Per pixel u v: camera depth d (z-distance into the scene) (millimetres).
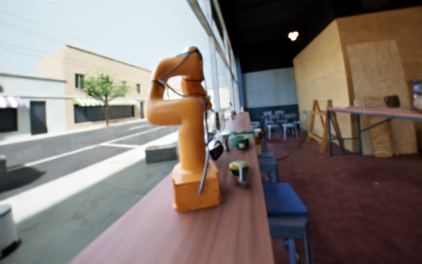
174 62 447
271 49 5777
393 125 2157
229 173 452
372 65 2338
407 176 1488
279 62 5675
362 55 2407
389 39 2268
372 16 2357
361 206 1211
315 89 3885
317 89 3766
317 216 1205
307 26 3860
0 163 1739
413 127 2043
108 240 215
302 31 4247
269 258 173
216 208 291
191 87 602
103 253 191
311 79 4075
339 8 2558
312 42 3712
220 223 248
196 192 294
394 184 1405
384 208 1125
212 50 1680
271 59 5780
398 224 942
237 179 408
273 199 644
